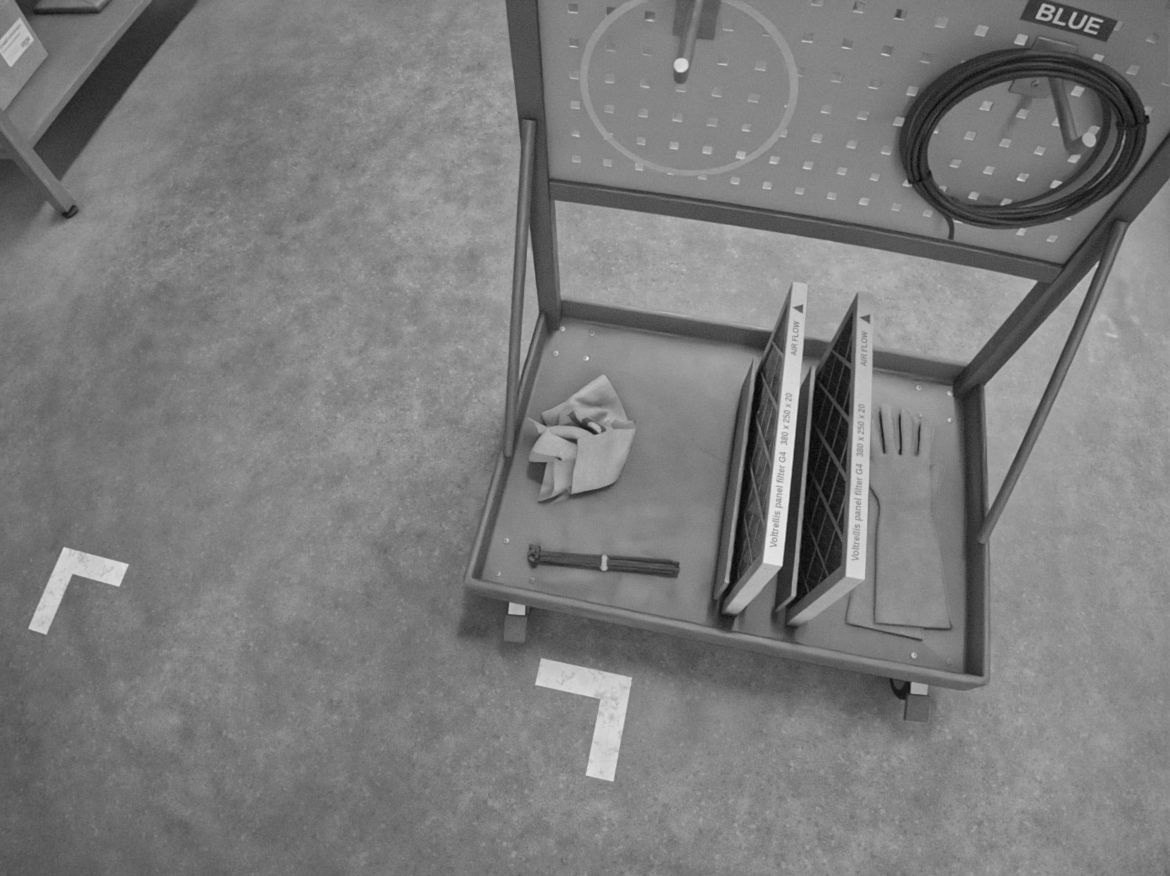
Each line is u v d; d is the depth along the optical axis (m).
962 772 0.966
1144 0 0.491
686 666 1.041
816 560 0.876
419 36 1.671
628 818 0.958
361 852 0.946
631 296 1.320
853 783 0.967
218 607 1.094
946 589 0.949
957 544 0.975
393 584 1.103
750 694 1.022
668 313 1.090
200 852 0.946
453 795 0.976
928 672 0.859
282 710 1.028
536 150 0.809
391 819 0.964
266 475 1.187
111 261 1.401
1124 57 0.547
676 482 1.025
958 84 0.577
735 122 0.727
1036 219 0.686
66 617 1.091
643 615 0.898
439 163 1.478
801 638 0.928
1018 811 0.939
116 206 1.469
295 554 1.128
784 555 0.945
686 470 1.032
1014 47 0.574
